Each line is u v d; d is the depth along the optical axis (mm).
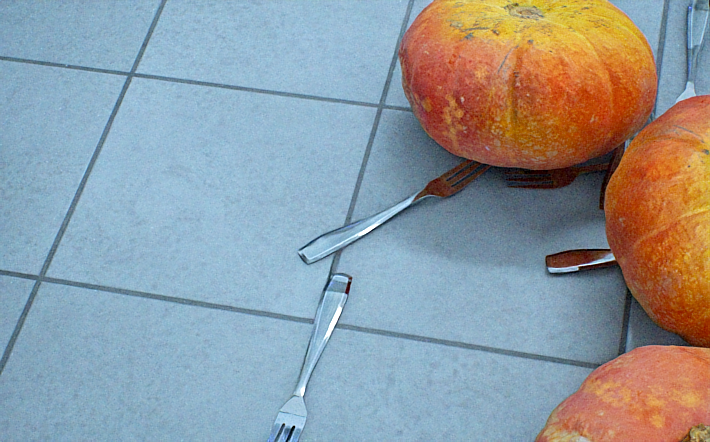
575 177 981
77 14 1124
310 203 986
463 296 928
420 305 926
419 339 909
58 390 901
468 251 952
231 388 894
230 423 878
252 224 978
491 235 959
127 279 954
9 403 897
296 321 924
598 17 928
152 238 975
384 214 970
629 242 836
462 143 911
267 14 1111
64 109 1059
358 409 879
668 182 821
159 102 1057
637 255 829
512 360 895
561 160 906
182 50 1091
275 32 1097
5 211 999
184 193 999
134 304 941
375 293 934
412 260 950
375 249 957
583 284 929
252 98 1054
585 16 927
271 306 933
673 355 782
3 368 915
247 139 1028
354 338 913
